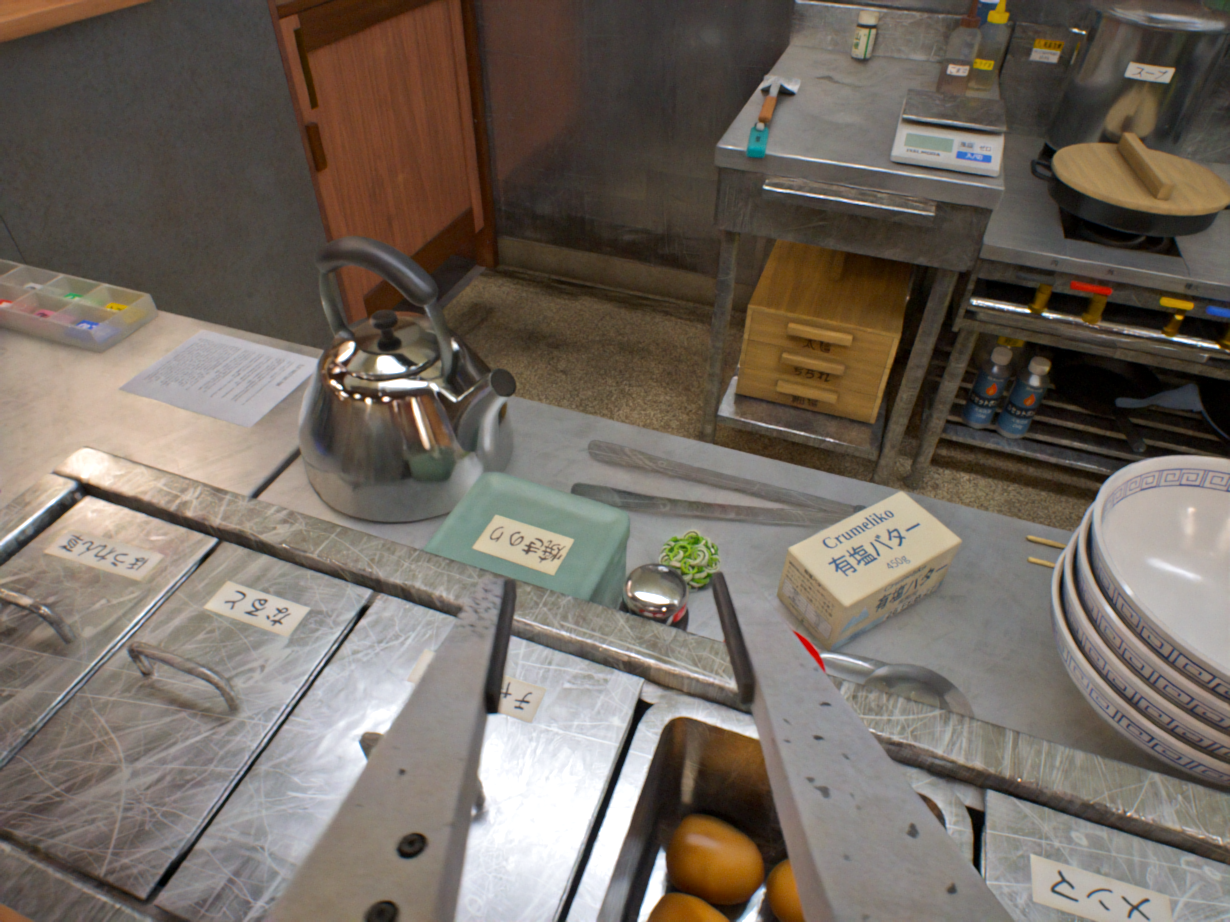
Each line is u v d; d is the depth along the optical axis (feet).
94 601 1.394
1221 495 1.762
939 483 6.205
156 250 4.522
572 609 1.373
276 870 1.061
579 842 1.097
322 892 0.275
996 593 2.093
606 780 1.168
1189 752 1.454
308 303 5.918
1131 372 6.449
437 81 6.906
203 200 4.755
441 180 7.368
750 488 2.348
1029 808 1.142
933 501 2.354
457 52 7.042
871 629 1.999
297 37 5.171
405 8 6.182
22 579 1.427
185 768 1.166
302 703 1.251
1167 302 4.452
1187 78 4.780
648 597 1.537
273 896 1.036
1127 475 1.711
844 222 4.615
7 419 2.569
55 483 1.586
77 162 3.943
